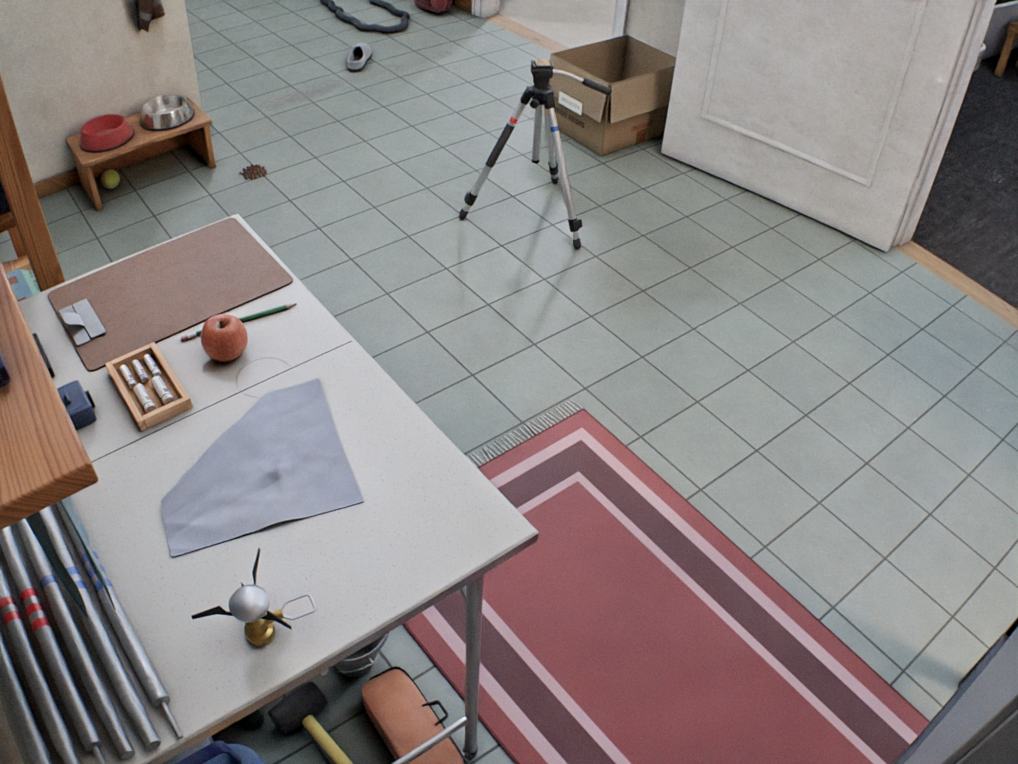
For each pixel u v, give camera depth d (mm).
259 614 805
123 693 779
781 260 2570
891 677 1587
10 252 2472
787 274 2520
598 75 3144
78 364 1128
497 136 3035
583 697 1549
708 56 2648
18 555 884
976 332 2377
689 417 2079
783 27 2424
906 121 2341
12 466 505
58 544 896
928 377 2223
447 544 950
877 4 2195
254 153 2907
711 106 2750
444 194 2742
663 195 2798
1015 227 2831
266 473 1005
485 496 1001
